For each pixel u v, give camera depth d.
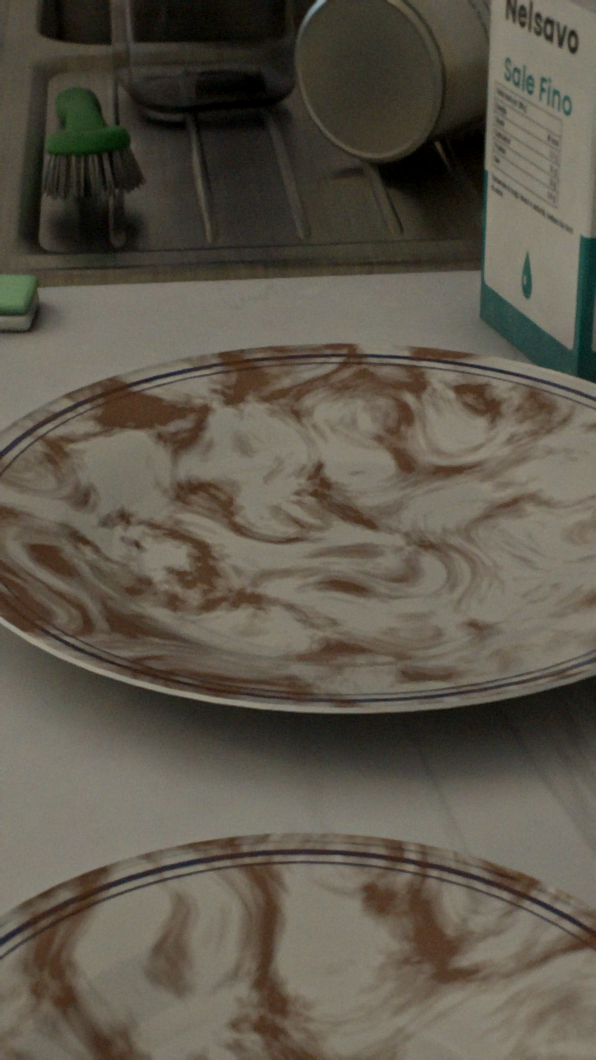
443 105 1.021
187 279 0.900
